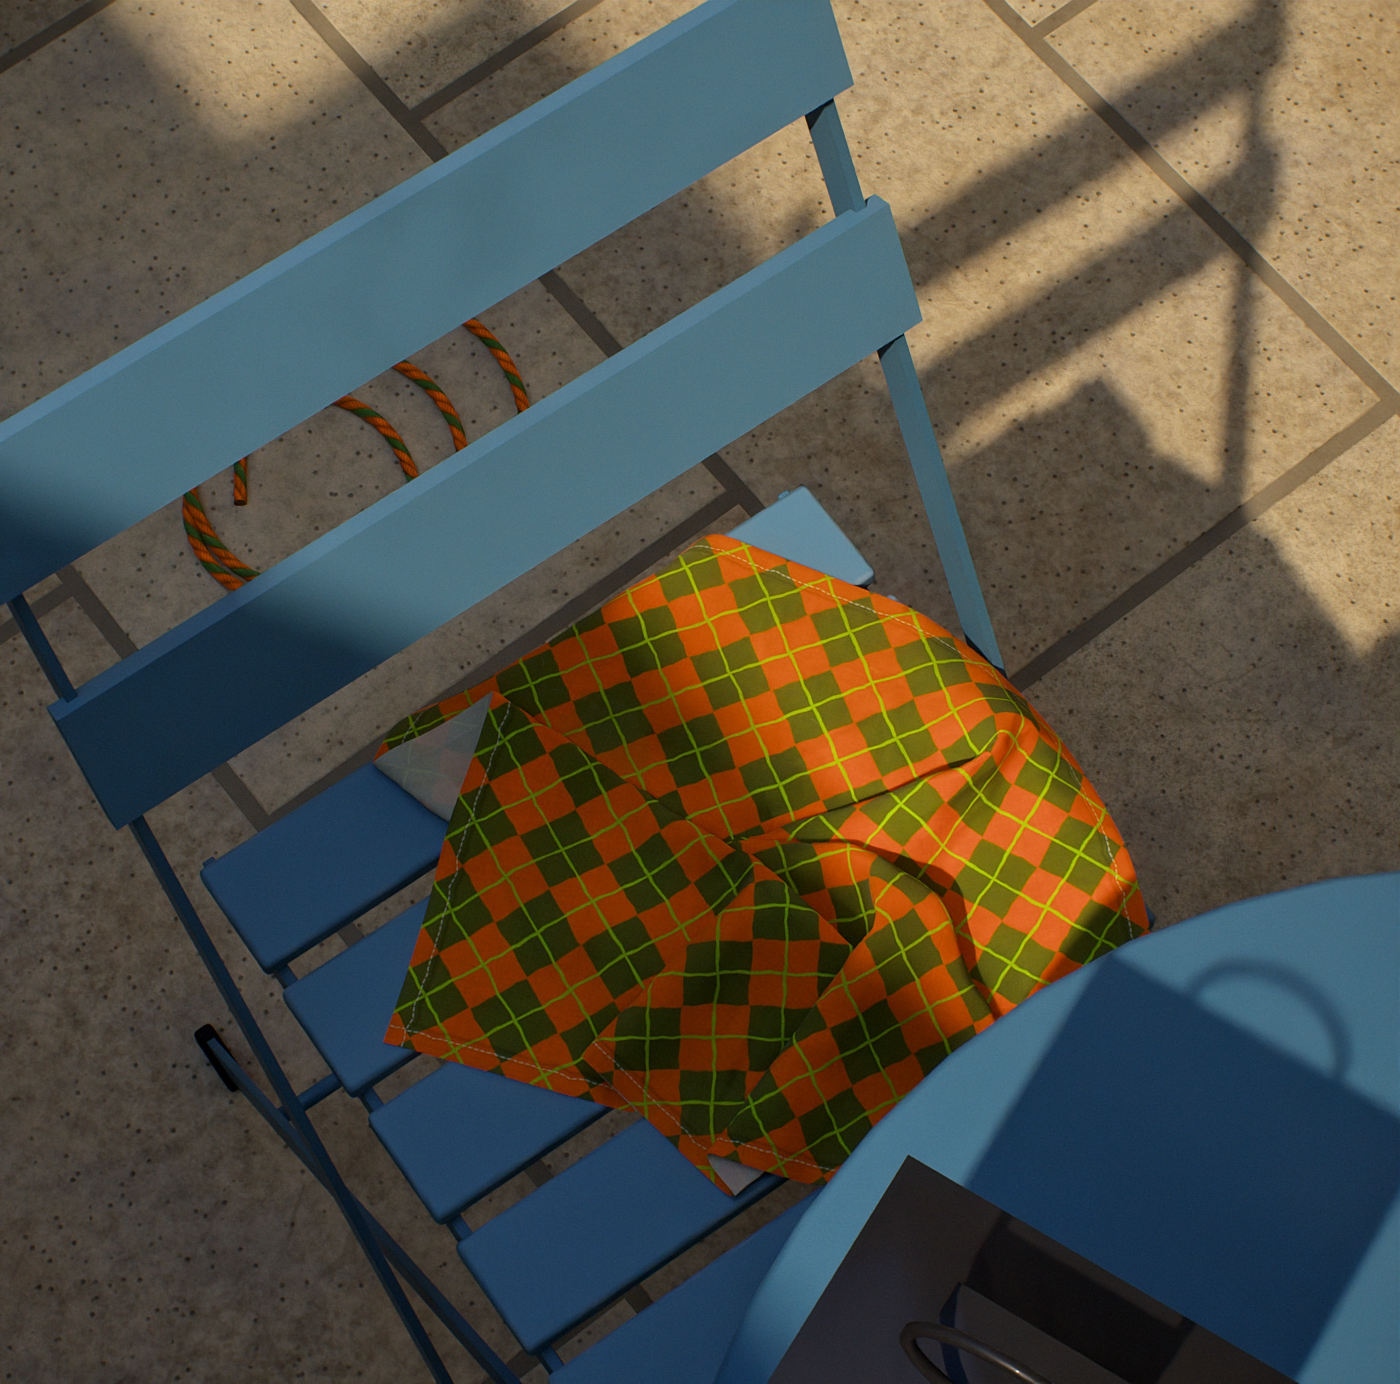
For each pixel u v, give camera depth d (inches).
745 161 89.77
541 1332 58.15
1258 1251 47.61
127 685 53.77
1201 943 49.52
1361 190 88.96
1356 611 83.94
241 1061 79.80
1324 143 89.58
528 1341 58.09
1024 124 90.04
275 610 54.54
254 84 91.15
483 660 83.95
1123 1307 39.29
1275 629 83.79
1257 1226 47.76
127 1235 78.13
